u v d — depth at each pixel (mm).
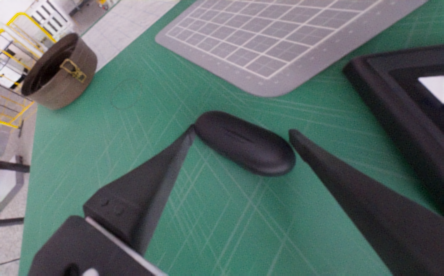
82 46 322
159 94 211
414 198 80
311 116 117
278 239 96
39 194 237
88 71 324
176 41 248
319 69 128
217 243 109
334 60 125
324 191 96
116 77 292
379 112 96
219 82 173
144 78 246
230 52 183
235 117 126
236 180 121
